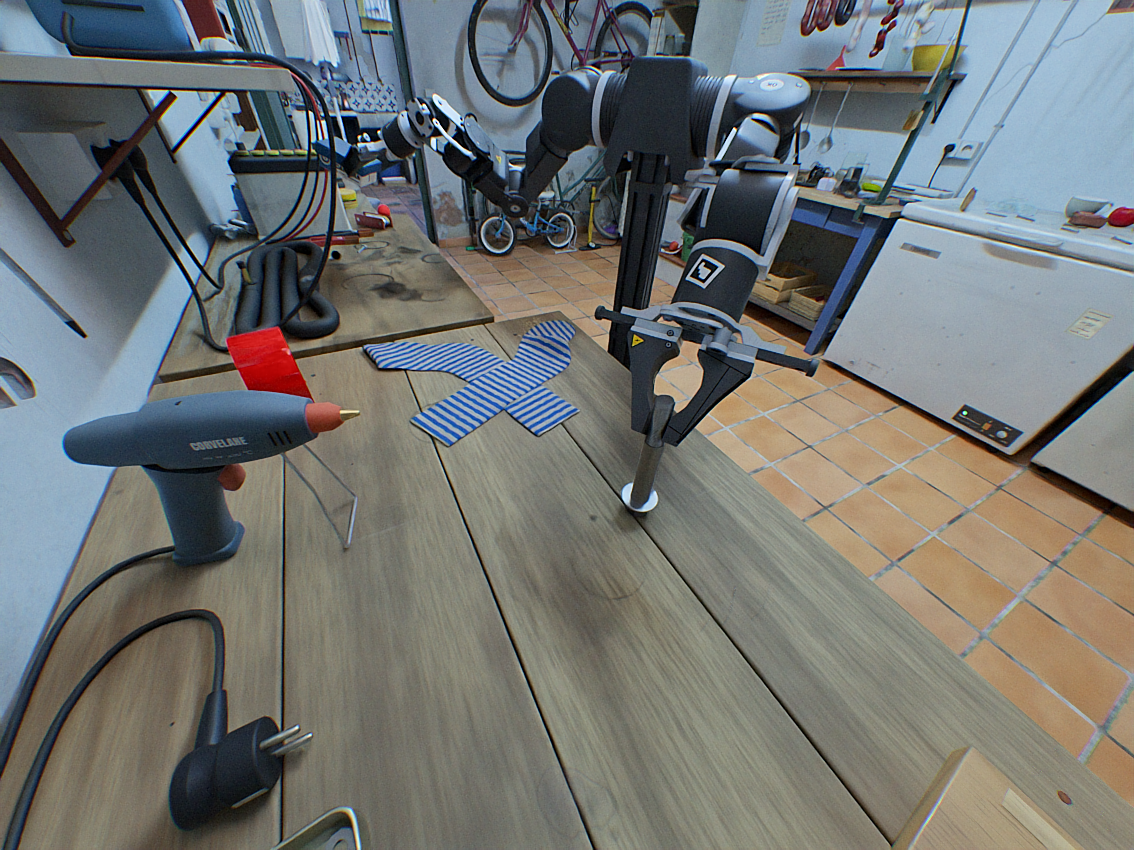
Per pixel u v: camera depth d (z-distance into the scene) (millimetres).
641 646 293
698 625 307
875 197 2056
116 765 231
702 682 277
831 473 1666
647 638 298
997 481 1671
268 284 709
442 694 265
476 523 370
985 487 1641
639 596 322
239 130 1779
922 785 240
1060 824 229
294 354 591
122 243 584
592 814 224
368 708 257
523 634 296
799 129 2300
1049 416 1591
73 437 244
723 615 313
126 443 247
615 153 647
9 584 291
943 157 2045
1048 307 1516
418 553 344
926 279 1815
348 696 262
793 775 241
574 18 3185
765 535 373
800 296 2478
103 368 462
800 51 2536
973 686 282
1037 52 1743
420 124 684
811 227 2766
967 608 1238
